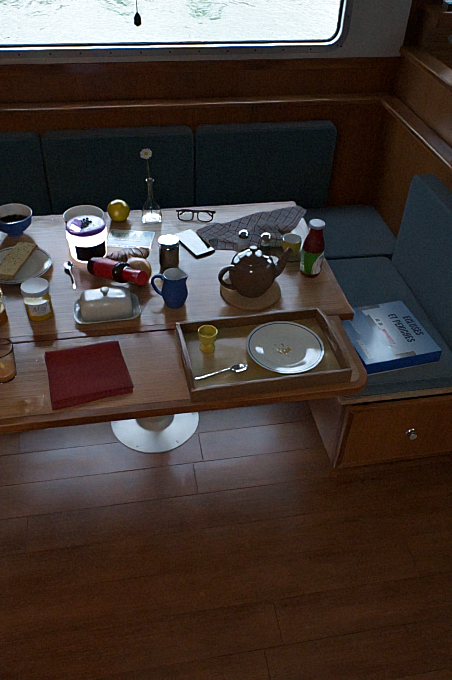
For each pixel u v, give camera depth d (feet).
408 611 5.991
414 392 6.444
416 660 5.644
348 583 6.189
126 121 8.046
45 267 5.934
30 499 6.810
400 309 6.862
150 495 6.902
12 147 7.739
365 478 7.178
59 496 6.852
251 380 4.889
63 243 6.369
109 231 6.578
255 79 8.092
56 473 7.086
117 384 4.793
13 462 7.184
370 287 7.481
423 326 6.974
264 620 5.878
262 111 8.281
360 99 8.230
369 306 6.885
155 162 8.180
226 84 8.068
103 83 7.787
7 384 4.806
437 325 7.069
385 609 5.999
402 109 7.973
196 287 5.861
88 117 7.925
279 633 5.789
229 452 7.401
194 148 8.390
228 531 6.591
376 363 6.186
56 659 5.548
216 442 7.512
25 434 7.507
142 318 5.479
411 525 6.721
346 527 6.675
